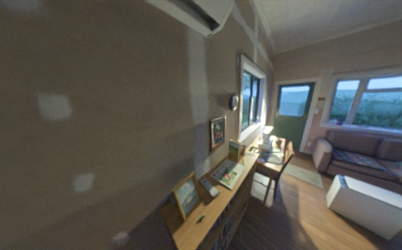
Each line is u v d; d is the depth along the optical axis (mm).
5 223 186
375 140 1345
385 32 1227
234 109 947
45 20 189
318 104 1975
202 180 681
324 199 1187
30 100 193
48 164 225
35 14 179
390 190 1065
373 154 1367
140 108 381
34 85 194
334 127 1845
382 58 1294
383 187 1103
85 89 258
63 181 248
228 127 955
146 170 434
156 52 385
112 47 284
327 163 1504
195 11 419
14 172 189
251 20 1023
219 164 880
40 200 220
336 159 1408
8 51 165
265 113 2341
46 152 220
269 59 1951
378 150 1329
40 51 192
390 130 1363
